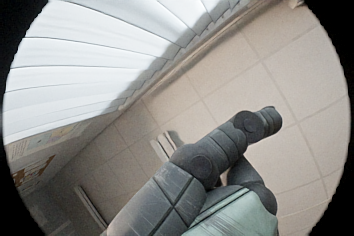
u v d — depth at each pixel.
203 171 0.072
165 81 1.560
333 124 1.051
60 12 0.312
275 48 1.106
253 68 1.212
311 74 1.045
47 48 0.379
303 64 1.052
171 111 1.621
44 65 0.408
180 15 0.597
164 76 1.526
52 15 0.300
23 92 0.455
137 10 0.460
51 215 3.580
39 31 0.301
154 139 1.666
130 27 0.530
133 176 2.135
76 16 0.354
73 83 0.593
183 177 0.068
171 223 0.055
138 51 0.670
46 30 0.315
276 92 1.186
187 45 0.932
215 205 0.064
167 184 0.066
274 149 1.301
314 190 1.224
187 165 0.072
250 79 1.243
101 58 0.578
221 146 0.081
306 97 1.100
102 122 1.739
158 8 0.515
